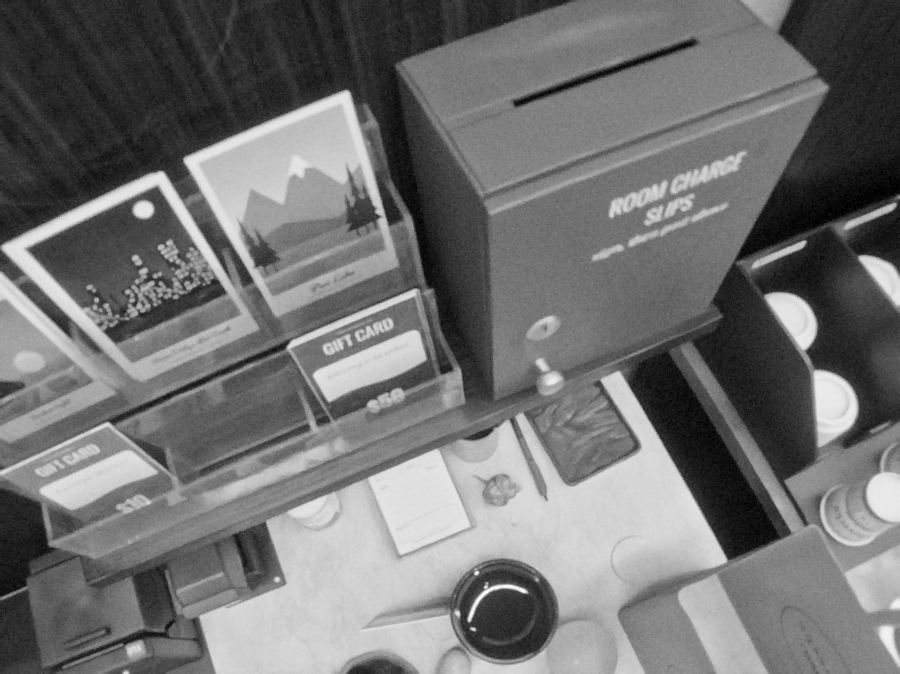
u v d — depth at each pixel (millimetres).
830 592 498
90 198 354
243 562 764
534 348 465
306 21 308
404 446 532
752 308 673
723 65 317
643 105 314
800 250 700
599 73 407
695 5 337
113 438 441
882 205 672
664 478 785
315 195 388
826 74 484
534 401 538
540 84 329
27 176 323
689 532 757
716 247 427
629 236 371
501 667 735
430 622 766
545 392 482
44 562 730
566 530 781
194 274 402
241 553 772
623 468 798
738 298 692
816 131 557
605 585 750
